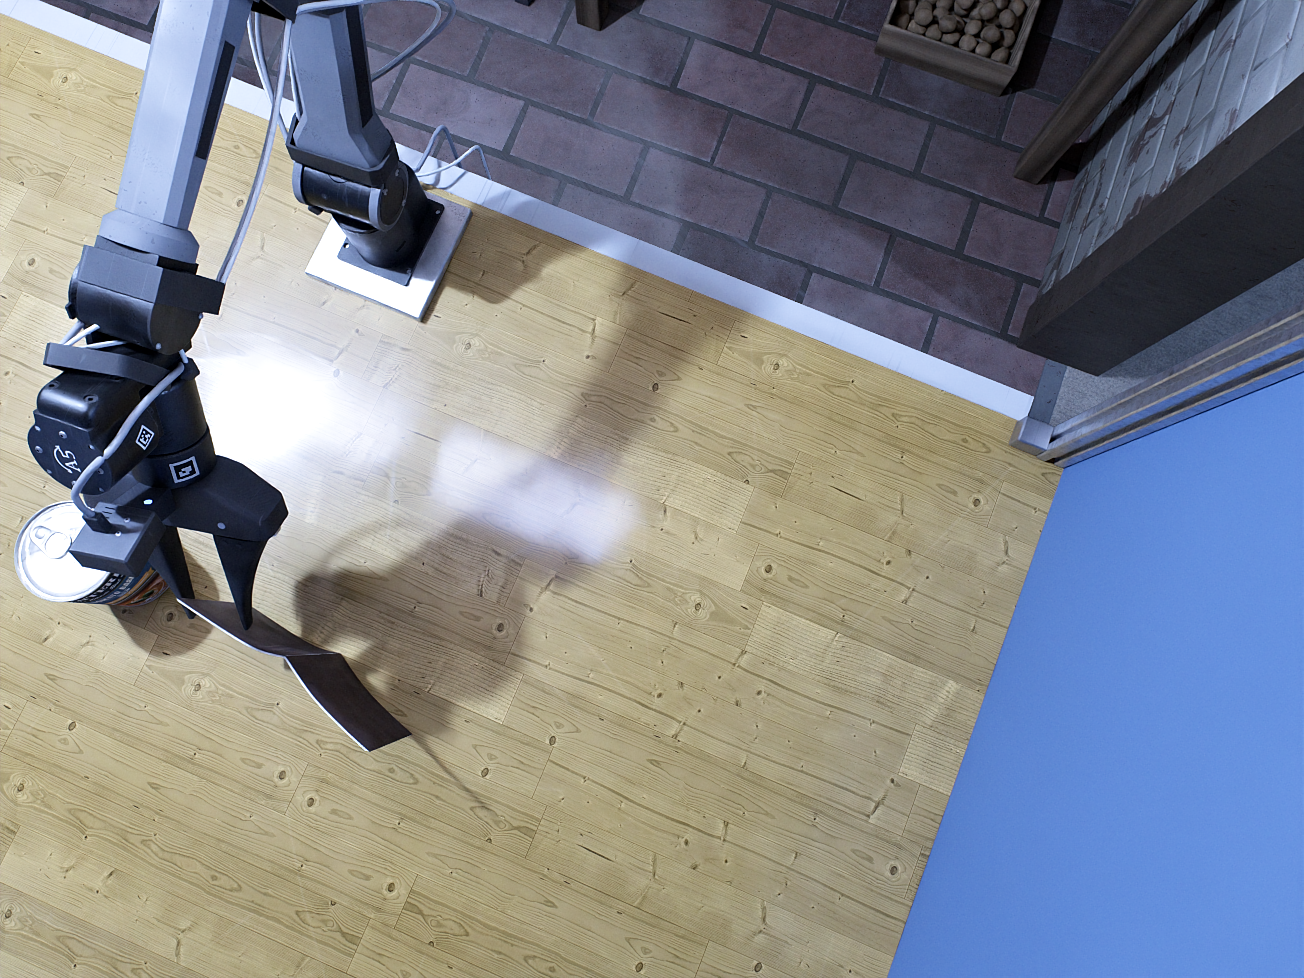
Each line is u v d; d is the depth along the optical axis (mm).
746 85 1825
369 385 957
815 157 1800
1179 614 632
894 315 1749
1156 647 644
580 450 947
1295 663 502
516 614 919
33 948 863
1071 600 806
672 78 1826
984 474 947
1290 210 1115
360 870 877
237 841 881
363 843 882
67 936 865
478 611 919
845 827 888
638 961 866
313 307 970
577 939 869
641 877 879
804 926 873
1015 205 1788
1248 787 499
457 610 919
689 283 982
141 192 583
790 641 917
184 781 889
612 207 1780
